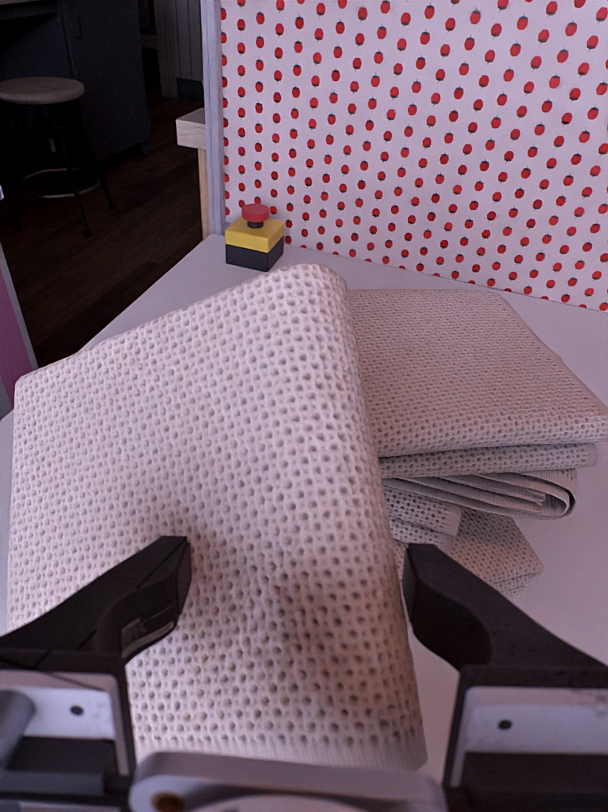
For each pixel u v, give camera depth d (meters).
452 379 0.338
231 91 0.771
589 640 0.414
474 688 0.111
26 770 0.106
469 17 0.633
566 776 0.107
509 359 0.363
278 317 0.192
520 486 0.357
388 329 0.379
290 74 0.733
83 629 0.138
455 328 0.390
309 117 0.759
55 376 0.246
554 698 0.109
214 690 0.177
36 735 0.113
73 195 2.359
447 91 0.686
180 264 0.817
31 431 0.249
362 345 0.361
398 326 0.384
